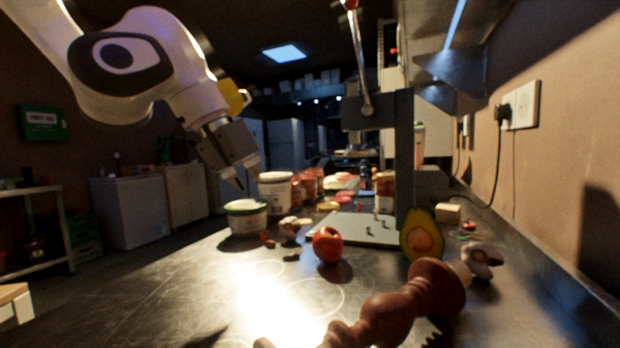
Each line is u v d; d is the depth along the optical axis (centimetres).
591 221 30.9
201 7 288.6
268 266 45.1
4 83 232.1
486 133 75.2
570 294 28.8
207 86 37.8
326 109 618.5
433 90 130.9
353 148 58.3
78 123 283.3
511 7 55.2
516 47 53.3
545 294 33.1
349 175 147.4
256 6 292.2
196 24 326.1
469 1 56.5
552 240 39.5
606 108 28.4
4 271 194.1
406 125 53.2
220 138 38.6
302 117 625.3
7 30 233.8
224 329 29.6
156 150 369.2
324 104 618.7
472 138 93.1
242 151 39.0
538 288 34.5
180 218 335.0
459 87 79.2
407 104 52.6
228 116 42.4
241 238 60.2
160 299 36.4
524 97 47.3
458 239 53.0
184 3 279.3
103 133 306.1
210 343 27.5
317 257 44.3
